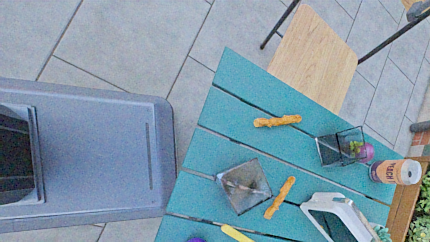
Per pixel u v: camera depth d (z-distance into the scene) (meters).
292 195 0.475
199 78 1.015
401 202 1.294
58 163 0.623
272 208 0.440
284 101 0.450
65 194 0.634
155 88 0.937
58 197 0.628
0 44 0.723
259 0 1.123
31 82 0.624
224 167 0.402
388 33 1.588
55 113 0.613
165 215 0.362
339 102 0.850
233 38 1.075
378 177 0.551
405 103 1.734
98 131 0.659
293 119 0.447
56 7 0.779
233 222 0.417
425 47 1.806
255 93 0.420
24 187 0.553
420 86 1.811
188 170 1.021
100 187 0.671
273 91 0.437
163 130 0.762
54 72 0.788
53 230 0.816
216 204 0.400
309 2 1.261
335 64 0.828
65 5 0.789
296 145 0.471
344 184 0.545
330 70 0.819
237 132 0.409
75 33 0.807
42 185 0.606
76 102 0.632
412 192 1.259
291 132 0.463
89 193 0.660
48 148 0.611
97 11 0.831
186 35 0.978
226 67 0.391
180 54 0.972
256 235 0.442
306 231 0.500
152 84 0.930
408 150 1.795
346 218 0.386
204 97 1.031
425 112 1.776
